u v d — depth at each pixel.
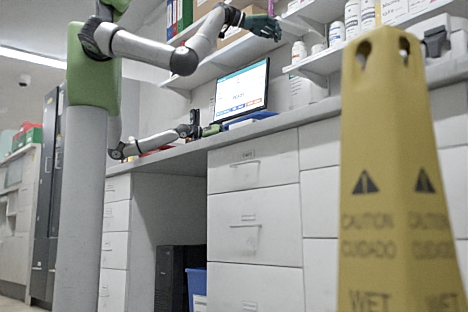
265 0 2.457
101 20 1.549
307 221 1.322
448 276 0.756
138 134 3.723
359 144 0.816
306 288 1.301
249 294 1.494
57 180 3.718
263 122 1.471
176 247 2.202
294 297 1.335
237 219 1.584
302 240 1.337
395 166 0.751
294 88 2.305
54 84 5.331
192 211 2.522
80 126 1.674
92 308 1.603
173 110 3.299
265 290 1.435
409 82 0.821
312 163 1.330
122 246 2.305
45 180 3.911
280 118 1.407
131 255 2.268
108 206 2.502
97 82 1.661
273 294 1.405
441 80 1.014
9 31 4.001
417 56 0.844
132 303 2.238
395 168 0.750
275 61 2.448
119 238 2.344
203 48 1.492
